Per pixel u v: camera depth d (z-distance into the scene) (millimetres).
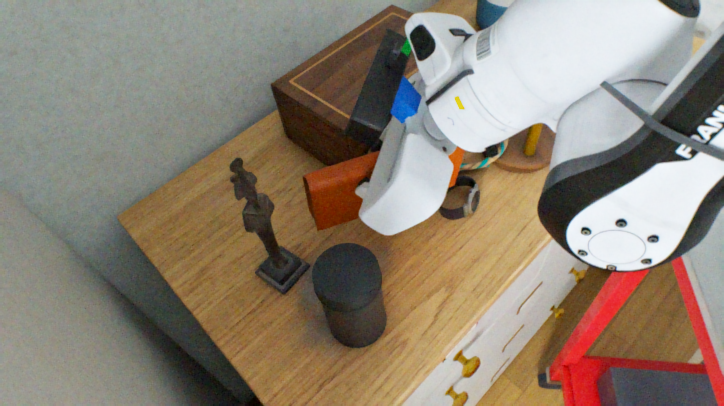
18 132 556
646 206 273
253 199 479
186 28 633
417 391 593
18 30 502
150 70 629
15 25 498
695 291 566
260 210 498
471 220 617
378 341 530
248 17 690
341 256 468
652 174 264
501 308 701
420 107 445
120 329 547
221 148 754
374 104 395
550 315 1411
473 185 631
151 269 824
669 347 1318
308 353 530
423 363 510
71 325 381
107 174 666
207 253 630
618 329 1364
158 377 538
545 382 1240
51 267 468
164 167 728
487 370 989
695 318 567
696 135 241
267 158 728
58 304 393
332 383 507
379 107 395
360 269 456
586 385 1071
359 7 837
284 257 582
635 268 309
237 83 740
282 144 744
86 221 683
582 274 1050
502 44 334
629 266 306
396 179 392
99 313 509
